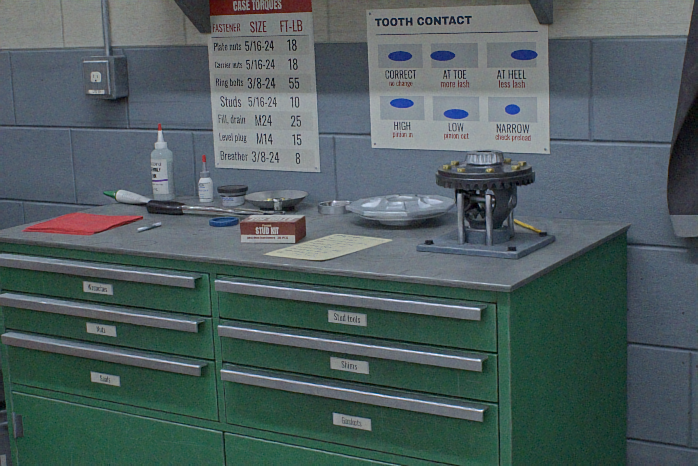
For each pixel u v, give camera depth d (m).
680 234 2.350
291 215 2.421
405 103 2.657
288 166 2.852
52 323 2.544
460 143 2.604
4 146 3.349
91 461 2.557
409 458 2.130
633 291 2.460
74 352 2.487
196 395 2.365
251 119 2.884
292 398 2.241
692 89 2.227
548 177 2.513
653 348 2.458
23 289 2.572
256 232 2.371
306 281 2.178
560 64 2.455
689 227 2.334
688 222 2.332
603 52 2.403
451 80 2.589
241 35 2.856
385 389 2.128
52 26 3.174
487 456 2.043
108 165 3.156
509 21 2.494
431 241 2.235
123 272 2.373
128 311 2.401
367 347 2.101
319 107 2.780
